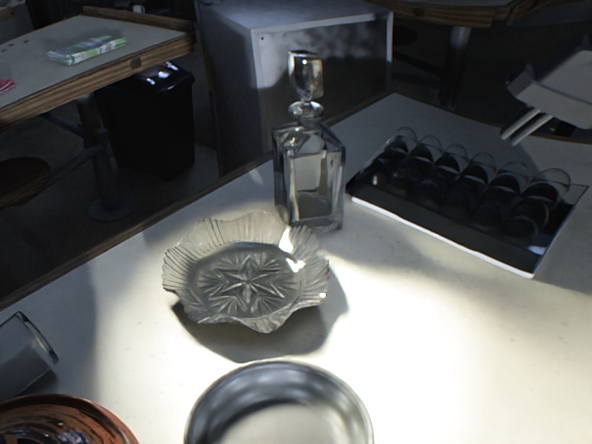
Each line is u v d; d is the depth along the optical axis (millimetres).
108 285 806
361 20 1211
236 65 1433
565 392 464
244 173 934
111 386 669
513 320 547
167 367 667
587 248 591
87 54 1604
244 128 1565
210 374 641
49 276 858
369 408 540
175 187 2315
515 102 2197
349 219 773
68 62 1600
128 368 683
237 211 857
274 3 1395
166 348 690
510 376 497
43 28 2088
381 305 637
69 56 1590
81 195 2455
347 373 583
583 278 559
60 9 3541
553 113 527
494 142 821
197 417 566
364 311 639
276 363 579
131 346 708
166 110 2114
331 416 541
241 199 878
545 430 443
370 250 713
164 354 683
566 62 494
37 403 536
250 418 576
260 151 1494
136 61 1555
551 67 507
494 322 555
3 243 2332
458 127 886
